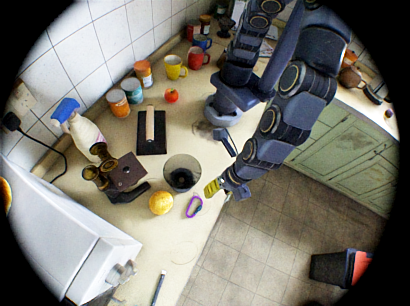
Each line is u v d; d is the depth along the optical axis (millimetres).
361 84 1051
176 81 816
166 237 518
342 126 1050
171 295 450
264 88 545
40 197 276
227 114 695
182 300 1141
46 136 513
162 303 438
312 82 175
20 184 279
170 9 759
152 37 760
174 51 923
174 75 784
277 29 1175
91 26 467
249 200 1529
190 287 1186
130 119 691
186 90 797
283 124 203
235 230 1403
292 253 1362
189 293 1167
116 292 435
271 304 1176
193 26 886
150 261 483
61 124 397
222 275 1244
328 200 1613
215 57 937
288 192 1604
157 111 720
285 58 443
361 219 1557
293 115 194
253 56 482
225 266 1275
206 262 1274
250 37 418
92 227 293
